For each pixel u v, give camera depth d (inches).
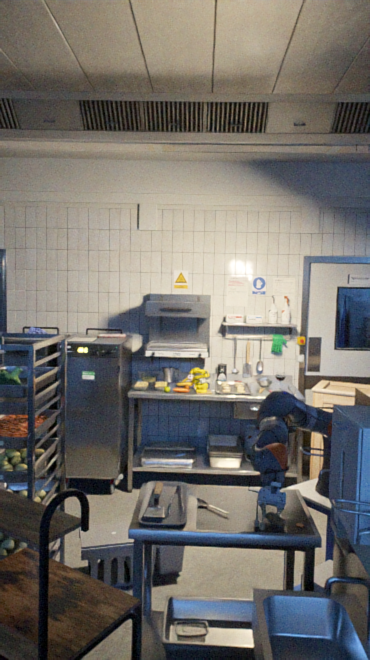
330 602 64.09
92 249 196.09
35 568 76.27
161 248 195.09
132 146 171.33
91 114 159.63
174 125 160.36
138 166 190.45
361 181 187.87
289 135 161.14
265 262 194.00
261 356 197.11
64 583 72.64
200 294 194.11
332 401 163.92
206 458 185.99
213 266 194.87
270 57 127.89
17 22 114.50
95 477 172.74
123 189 191.38
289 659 60.41
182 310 178.23
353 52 124.66
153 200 192.27
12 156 190.56
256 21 111.14
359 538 47.94
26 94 154.82
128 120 160.57
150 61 131.46
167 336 193.49
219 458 176.44
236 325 196.46
